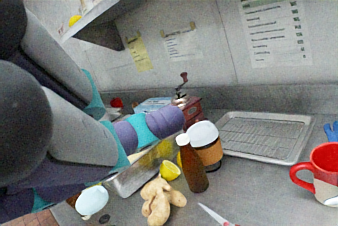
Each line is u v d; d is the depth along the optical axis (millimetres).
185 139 480
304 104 667
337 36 526
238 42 763
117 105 1383
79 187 61
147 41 1093
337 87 566
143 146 100
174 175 584
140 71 1252
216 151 547
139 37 1115
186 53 955
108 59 1442
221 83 908
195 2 798
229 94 869
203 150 537
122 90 1508
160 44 1041
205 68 928
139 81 1313
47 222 1958
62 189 61
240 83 843
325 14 521
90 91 61
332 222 324
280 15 611
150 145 105
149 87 1272
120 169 61
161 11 934
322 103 621
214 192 509
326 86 589
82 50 1650
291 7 576
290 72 681
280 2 591
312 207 369
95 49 1503
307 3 541
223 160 612
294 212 377
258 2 637
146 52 1135
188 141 486
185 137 484
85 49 1605
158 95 1198
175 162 683
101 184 686
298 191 418
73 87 51
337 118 583
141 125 102
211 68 906
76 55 1783
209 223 430
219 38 809
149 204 474
